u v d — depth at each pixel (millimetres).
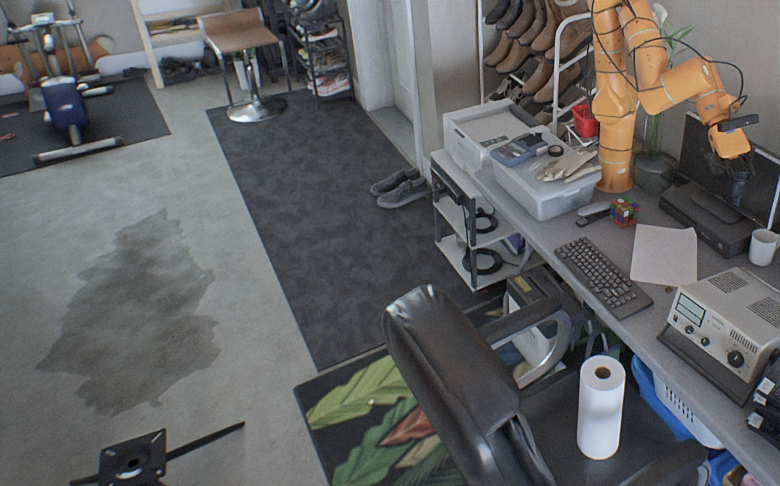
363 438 2432
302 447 2402
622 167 2478
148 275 3162
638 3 2053
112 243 3359
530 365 2735
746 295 1848
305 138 4280
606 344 2450
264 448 2396
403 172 3769
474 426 1272
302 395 2588
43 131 4295
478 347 1387
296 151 4141
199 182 3840
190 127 4388
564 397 2046
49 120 4157
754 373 1671
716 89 1976
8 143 4159
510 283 2655
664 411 2167
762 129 2305
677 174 2600
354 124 4451
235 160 4038
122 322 2903
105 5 4836
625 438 1924
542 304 2069
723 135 1956
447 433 1320
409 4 3413
